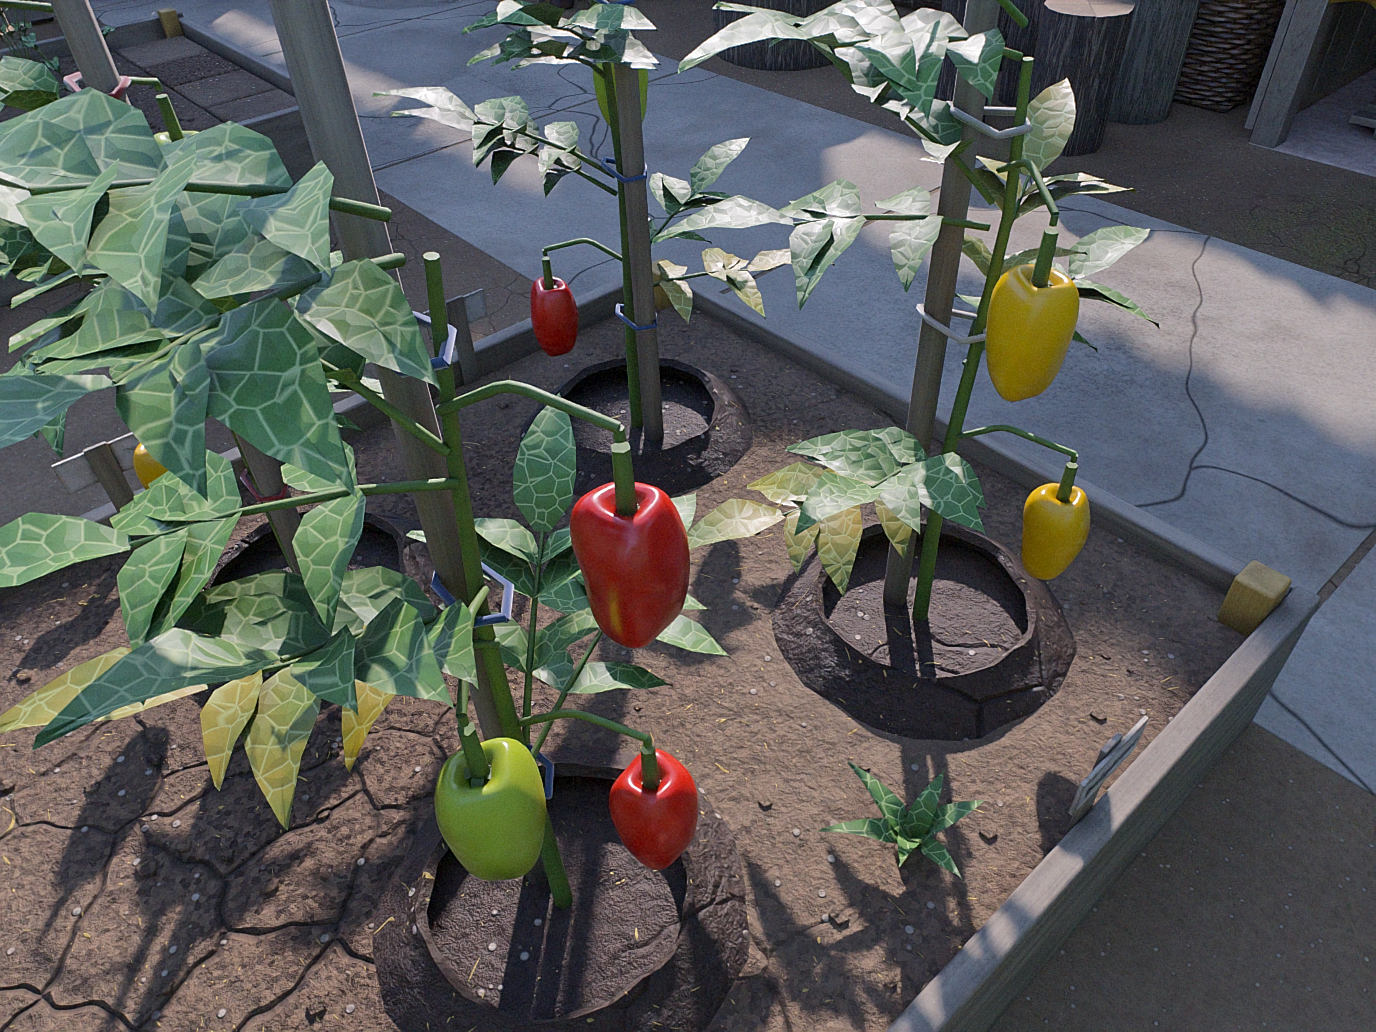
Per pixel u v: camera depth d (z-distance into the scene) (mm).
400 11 3415
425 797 868
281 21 367
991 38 586
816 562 1034
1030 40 2416
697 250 1992
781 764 880
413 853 815
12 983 758
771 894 790
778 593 1038
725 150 1157
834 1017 718
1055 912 774
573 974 744
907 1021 681
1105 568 1048
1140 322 1727
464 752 492
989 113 691
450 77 2862
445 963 725
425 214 2167
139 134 341
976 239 800
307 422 314
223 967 762
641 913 778
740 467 1199
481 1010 696
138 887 814
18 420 296
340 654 425
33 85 706
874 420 1260
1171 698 919
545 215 2141
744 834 830
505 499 1169
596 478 1167
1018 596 1017
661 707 932
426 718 933
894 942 757
